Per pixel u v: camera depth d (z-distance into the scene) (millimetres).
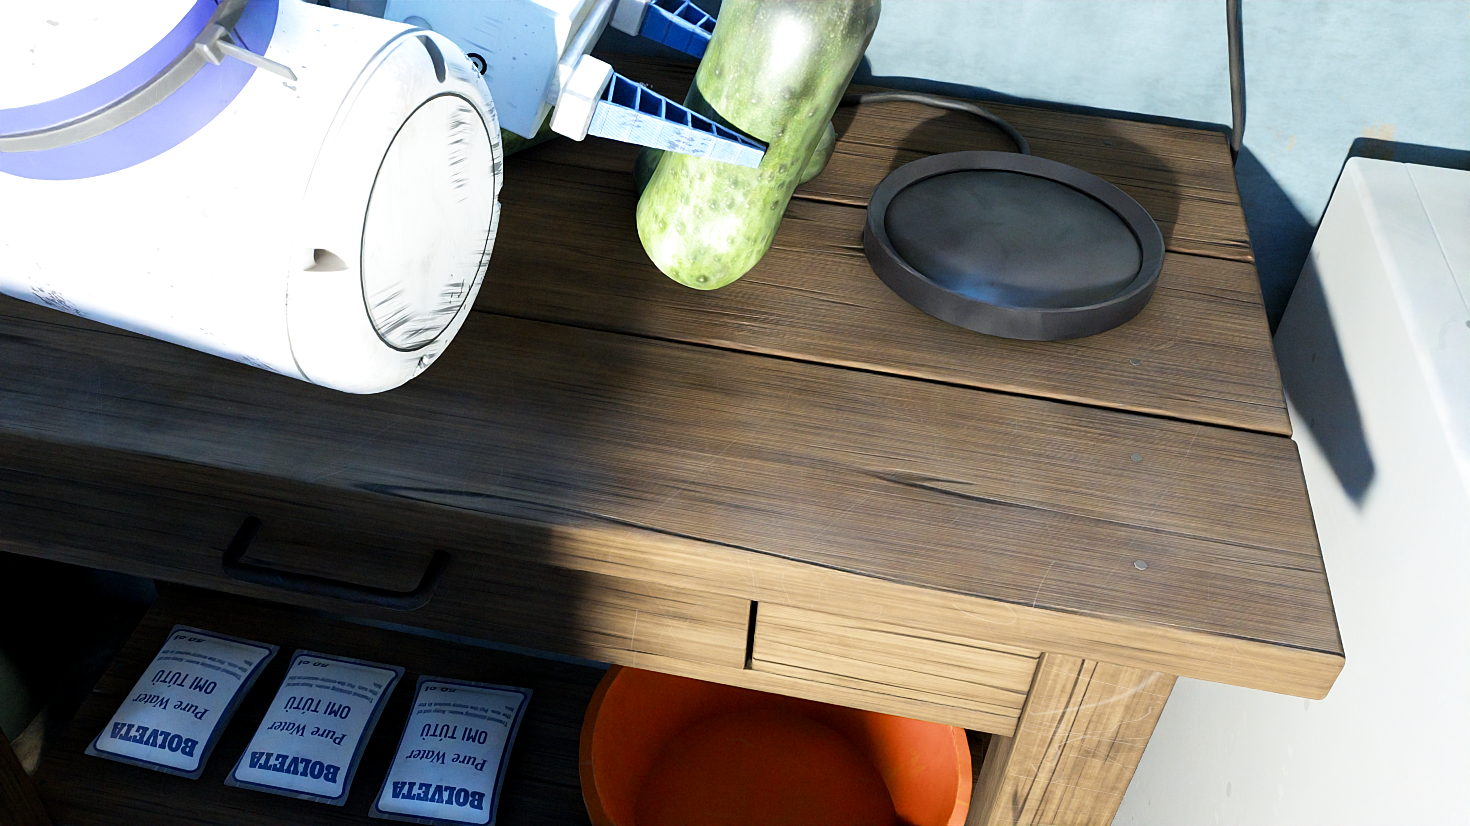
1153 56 936
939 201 812
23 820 1096
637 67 969
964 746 1120
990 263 762
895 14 953
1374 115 934
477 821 1151
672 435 657
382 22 329
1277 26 906
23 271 339
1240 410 696
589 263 769
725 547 600
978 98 983
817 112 440
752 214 466
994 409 686
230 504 640
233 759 1209
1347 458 811
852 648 697
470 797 1158
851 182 857
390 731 1241
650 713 1209
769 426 666
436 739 1189
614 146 877
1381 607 725
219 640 1288
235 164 302
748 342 719
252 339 325
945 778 1120
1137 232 796
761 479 636
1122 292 743
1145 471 655
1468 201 859
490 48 417
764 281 764
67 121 273
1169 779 1094
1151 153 909
